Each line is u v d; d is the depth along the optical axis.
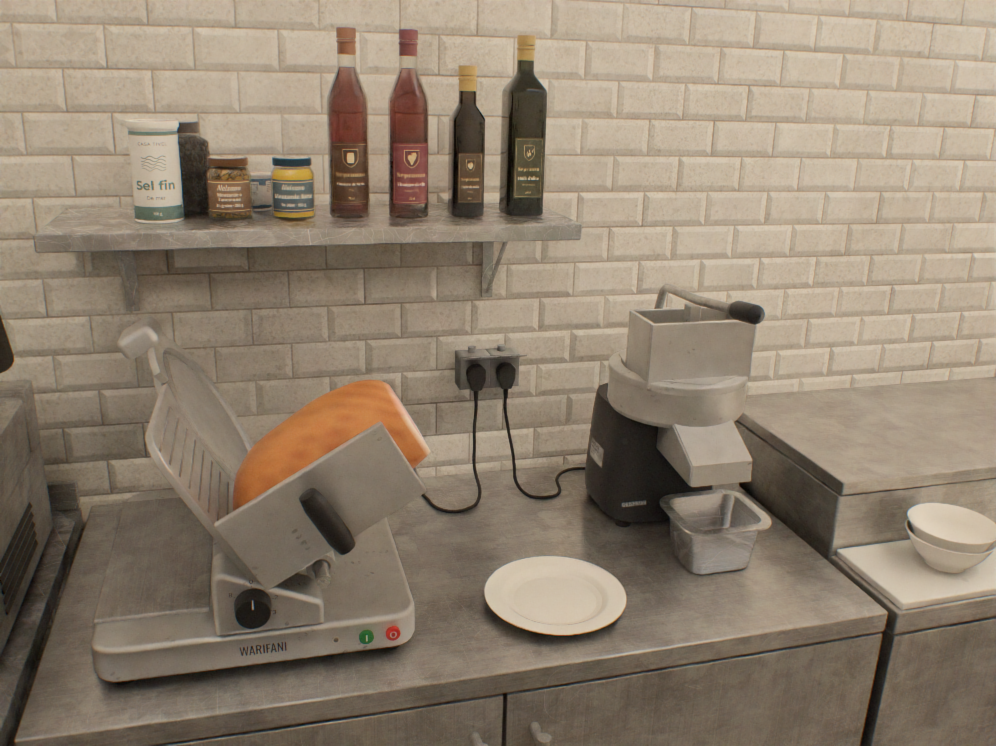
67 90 1.559
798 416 1.971
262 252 1.737
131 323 1.713
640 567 1.633
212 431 1.488
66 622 1.415
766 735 1.526
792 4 1.863
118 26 1.549
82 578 1.539
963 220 2.150
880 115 2.000
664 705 1.441
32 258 1.629
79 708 1.225
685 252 1.978
